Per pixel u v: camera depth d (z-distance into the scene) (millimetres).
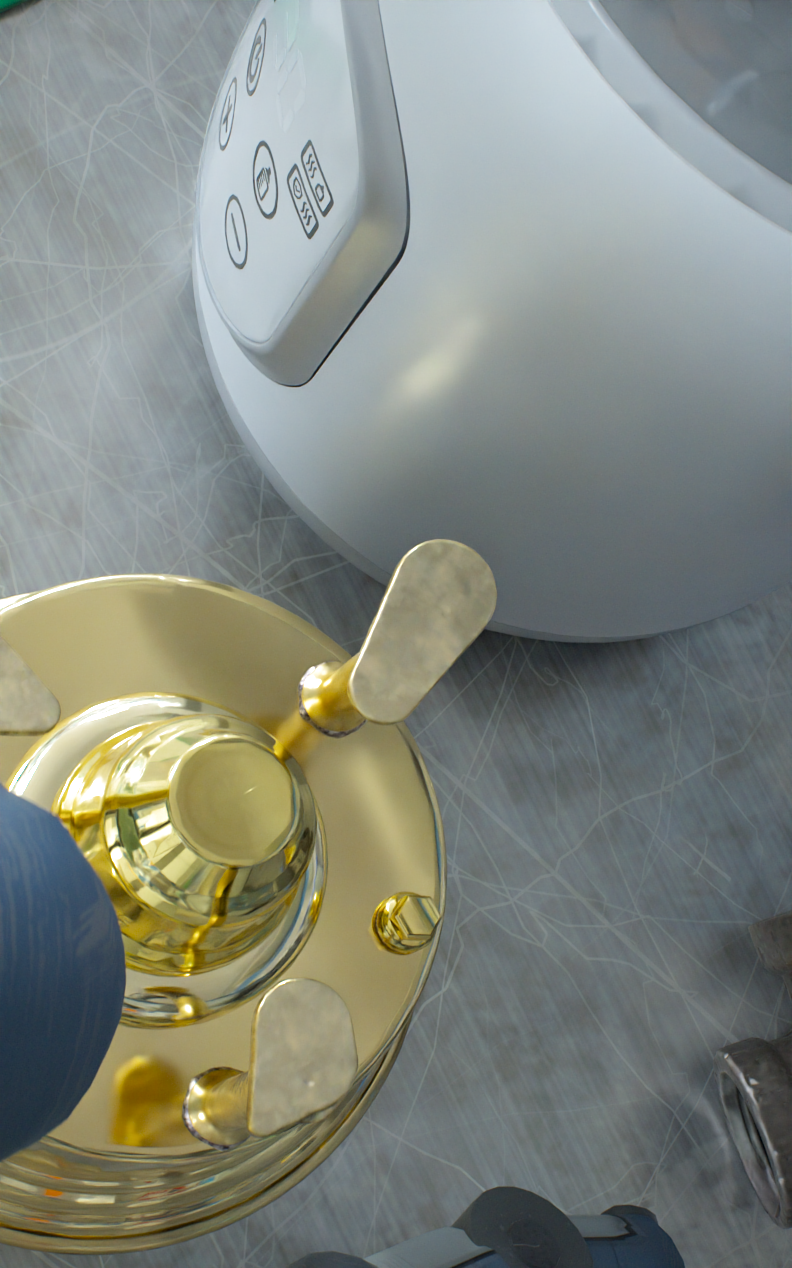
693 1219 415
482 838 421
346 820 339
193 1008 322
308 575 425
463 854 420
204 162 389
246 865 296
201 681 338
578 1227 327
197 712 331
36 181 430
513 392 328
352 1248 399
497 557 375
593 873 425
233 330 380
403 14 300
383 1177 403
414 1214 403
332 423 371
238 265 370
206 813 295
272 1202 397
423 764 344
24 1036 107
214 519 423
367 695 292
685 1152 417
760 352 294
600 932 423
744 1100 413
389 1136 405
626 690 435
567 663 433
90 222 431
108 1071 322
